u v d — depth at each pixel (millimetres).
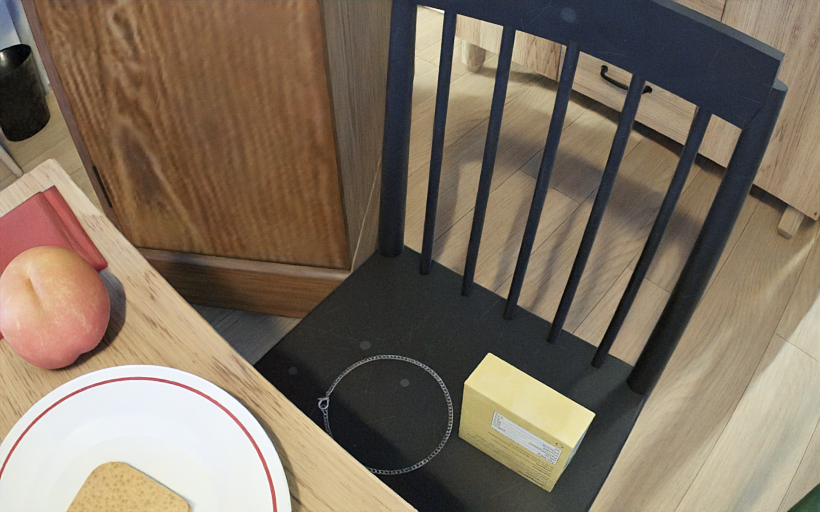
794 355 1225
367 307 799
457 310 793
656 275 1397
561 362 736
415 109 1828
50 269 365
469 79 1930
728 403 1162
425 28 2153
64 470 341
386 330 775
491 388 583
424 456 662
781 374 1196
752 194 1573
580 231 1494
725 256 1428
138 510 318
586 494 622
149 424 362
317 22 807
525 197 1575
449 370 735
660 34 488
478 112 1813
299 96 902
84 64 898
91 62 894
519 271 729
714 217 534
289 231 1122
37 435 345
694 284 581
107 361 404
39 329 352
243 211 1100
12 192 527
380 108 1341
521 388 582
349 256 1156
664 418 1153
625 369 725
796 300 1326
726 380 1199
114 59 886
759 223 1499
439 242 1481
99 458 348
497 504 621
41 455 338
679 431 1131
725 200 518
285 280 1201
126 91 931
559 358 740
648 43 502
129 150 1027
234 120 950
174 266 1225
